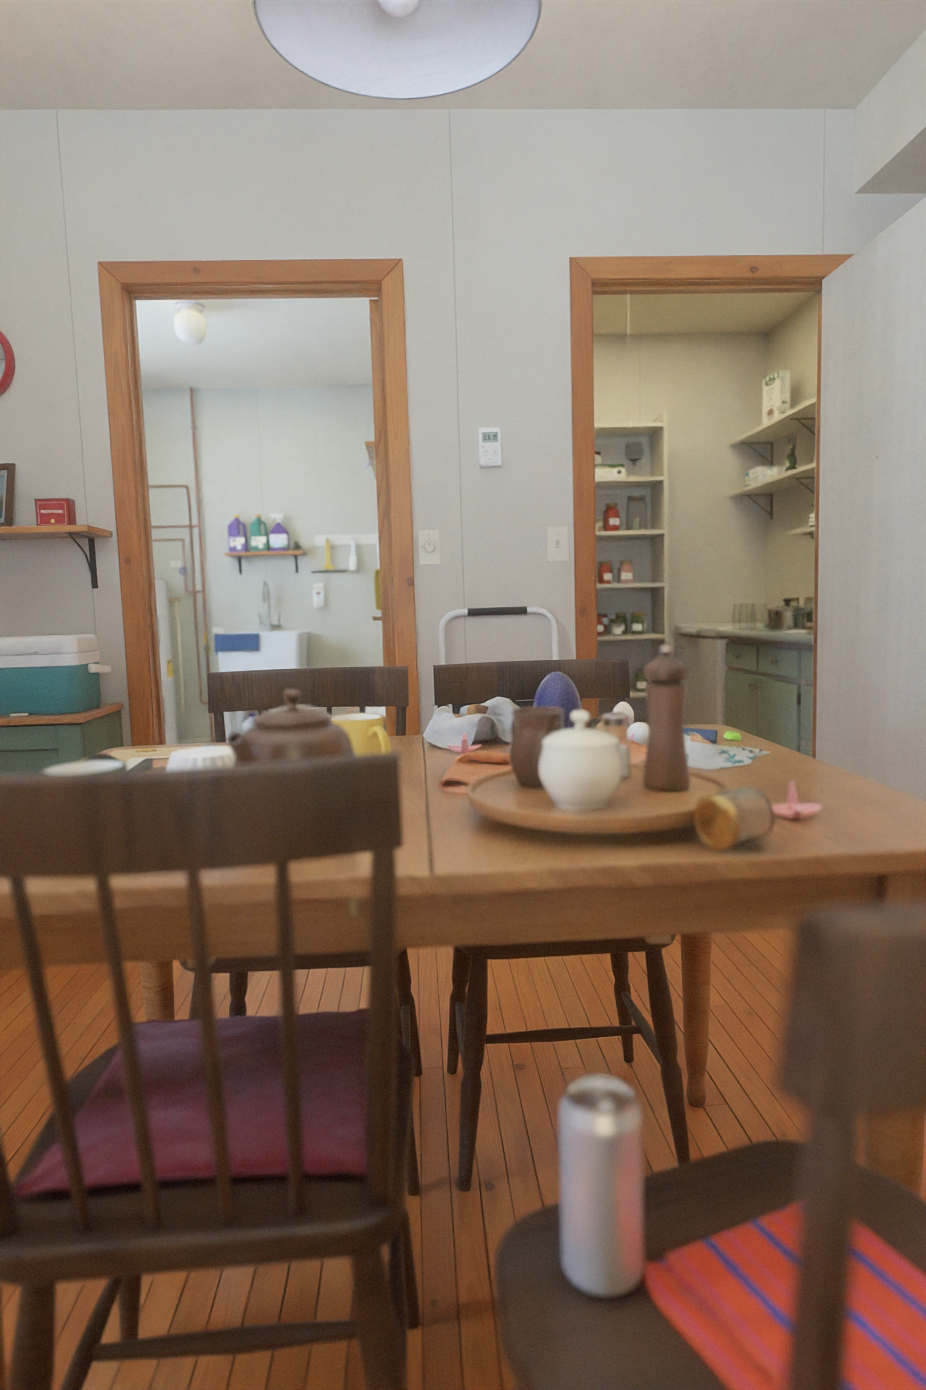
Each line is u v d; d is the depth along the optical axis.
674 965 2.377
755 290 2.908
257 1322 1.225
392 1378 0.823
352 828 0.711
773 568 5.169
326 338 5.008
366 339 5.049
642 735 1.461
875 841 0.884
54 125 2.678
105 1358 0.974
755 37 2.430
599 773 0.911
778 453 5.042
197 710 6.262
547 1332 0.658
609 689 1.819
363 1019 1.125
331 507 6.164
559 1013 2.119
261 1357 1.167
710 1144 1.593
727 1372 0.617
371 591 6.241
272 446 6.098
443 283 2.790
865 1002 0.326
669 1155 1.565
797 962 0.339
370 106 2.708
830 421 2.829
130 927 0.901
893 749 2.523
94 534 2.703
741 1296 0.681
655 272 2.807
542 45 2.437
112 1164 0.850
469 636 2.914
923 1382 0.601
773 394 4.728
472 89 2.635
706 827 0.874
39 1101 1.802
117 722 2.820
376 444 2.952
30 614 2.828
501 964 2.418
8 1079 1.892
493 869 0.831
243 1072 0.987
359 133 2.729
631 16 2.327
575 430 2.846
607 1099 0.695
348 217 2.753
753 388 5.171
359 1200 0.811
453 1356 1.160
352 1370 1.143
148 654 2.862
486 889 0.830
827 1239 0.350
